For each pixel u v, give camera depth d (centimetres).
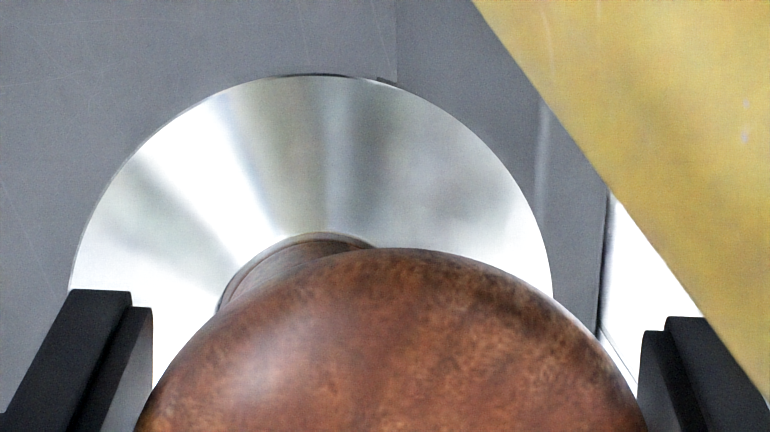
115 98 33.0
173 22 32.4
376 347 13.9
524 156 30.0
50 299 35.7
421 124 21.6
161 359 21.1
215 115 21.3
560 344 14.2
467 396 14.0
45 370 14.4
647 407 16.0
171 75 33.2
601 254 31.8
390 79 35.5
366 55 34.8
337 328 13.9
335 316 13.9
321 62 34.5
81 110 32.8
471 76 31.2
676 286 30.2
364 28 34.4
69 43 31.7
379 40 34.7
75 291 16.2
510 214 21.9
